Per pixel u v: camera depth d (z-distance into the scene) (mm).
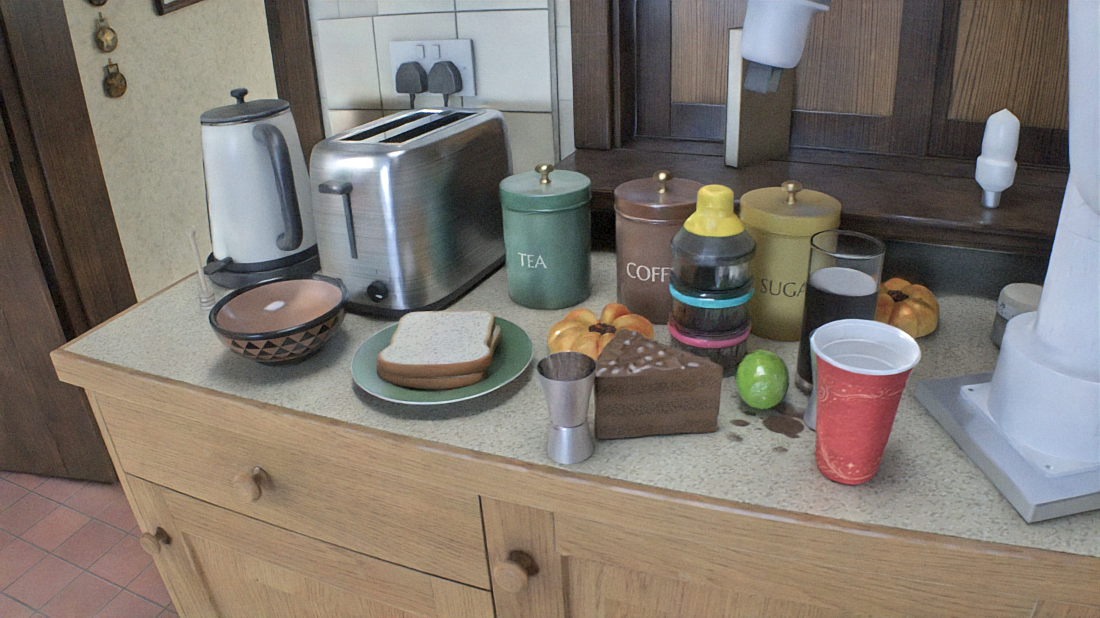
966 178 937
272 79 2471
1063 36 905
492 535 672
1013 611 515
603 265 953
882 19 966
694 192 776
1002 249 774
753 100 954
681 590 630
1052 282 518
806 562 562
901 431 605
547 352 754
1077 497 487
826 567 558
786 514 522
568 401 562
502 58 1085
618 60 1039
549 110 1095
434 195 795
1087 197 405
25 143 1599
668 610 639
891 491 537
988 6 926
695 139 1124
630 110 1121
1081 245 485
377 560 754
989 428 570
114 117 1884
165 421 793
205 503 836
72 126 1717
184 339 804
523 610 705
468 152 844
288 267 930
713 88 1092
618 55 1036
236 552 873
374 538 738
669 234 752
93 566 1671
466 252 868
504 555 678
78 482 1975
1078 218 484
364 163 762
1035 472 515
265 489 773
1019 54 936
